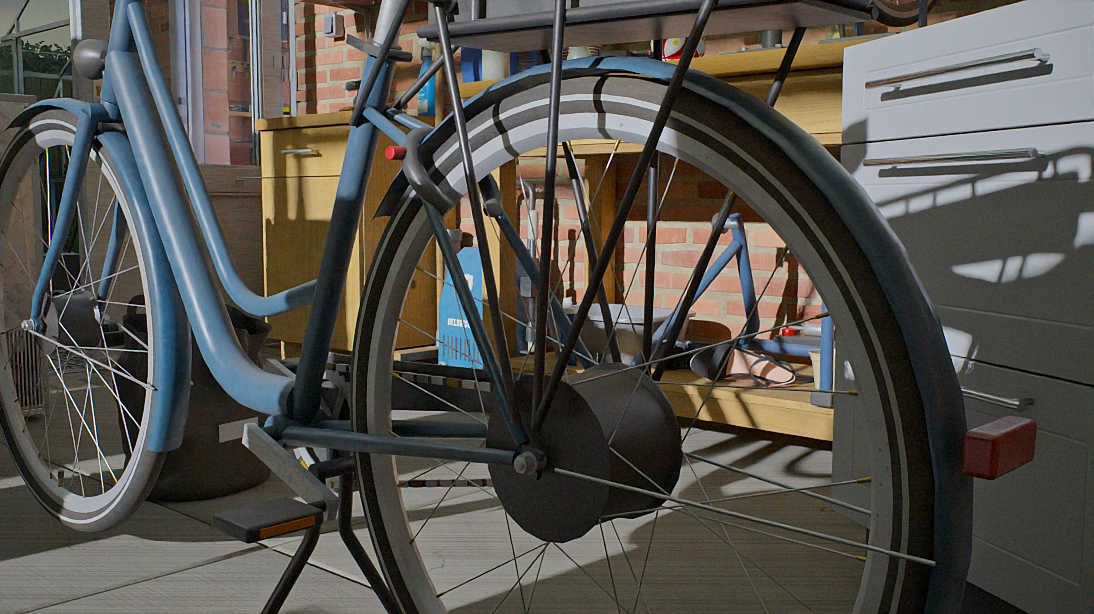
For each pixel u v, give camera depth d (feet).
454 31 3.313
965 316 4.505
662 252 10.324
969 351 4.485
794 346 8.909
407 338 11.846
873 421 2.651
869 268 2.628
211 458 6.904
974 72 4.412
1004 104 4.242
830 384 7.432
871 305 2.610
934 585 2.531
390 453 3.712
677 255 10.204
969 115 4.449
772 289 9.538
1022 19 4.132
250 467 7.156
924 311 2.563
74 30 11.832
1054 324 4.006
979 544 4.453
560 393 3.172
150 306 5.081
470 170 3.265
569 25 3.043
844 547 6.020
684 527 6.389
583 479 3.128
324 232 11.673
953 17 8.286
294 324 12.184
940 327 2.601
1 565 5.689
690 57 2.708
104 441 8.649
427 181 3.539
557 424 3.179
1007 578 4.291
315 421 4.417
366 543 6.082
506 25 3.160
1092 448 3.838
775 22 2.874
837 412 5.516
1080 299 3.876
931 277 4.725
